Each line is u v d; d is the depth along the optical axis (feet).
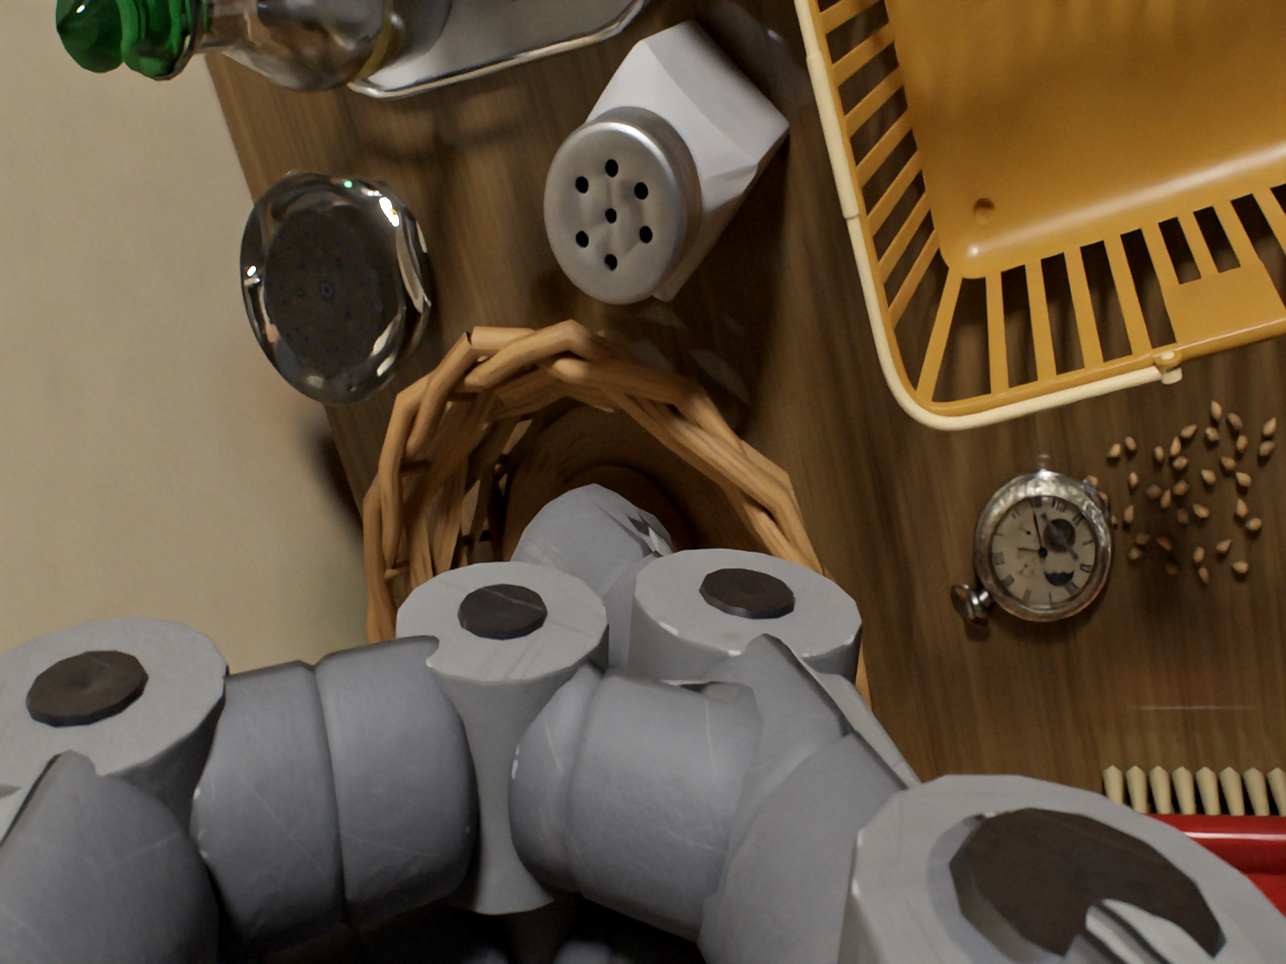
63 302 1.170
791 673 0.233
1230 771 1.217
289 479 1.474
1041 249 1.071
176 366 1.312
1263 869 1.125
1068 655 1.241
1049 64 1.031
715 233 0.994
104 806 0.184
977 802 0.185
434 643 0.237
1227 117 0.997
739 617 0.260
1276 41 0.963
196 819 0.205
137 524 1.224
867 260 0.892
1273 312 0.824
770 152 1.034
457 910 0.264
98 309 1.214
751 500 1.073
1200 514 1.129
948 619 1.273
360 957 0.256
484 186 1.272
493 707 0.229
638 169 0.880
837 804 0.197
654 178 0.878
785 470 1.274
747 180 0.976
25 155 1.148
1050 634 1.239
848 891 0.170
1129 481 1.144
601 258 0.916
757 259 1.199
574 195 0.904
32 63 1.171
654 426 1.098
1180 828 1.151
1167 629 1.193
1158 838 0.180
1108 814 0.186
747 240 1.195
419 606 0.252
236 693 0.216
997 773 1.321
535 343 1.077
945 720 1.319
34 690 0.207
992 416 0.900
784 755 0.214
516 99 1.223
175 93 1.371
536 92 1.213
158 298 1.300
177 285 1.332
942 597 1.266
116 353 1.229
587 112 1.203
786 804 0.205
